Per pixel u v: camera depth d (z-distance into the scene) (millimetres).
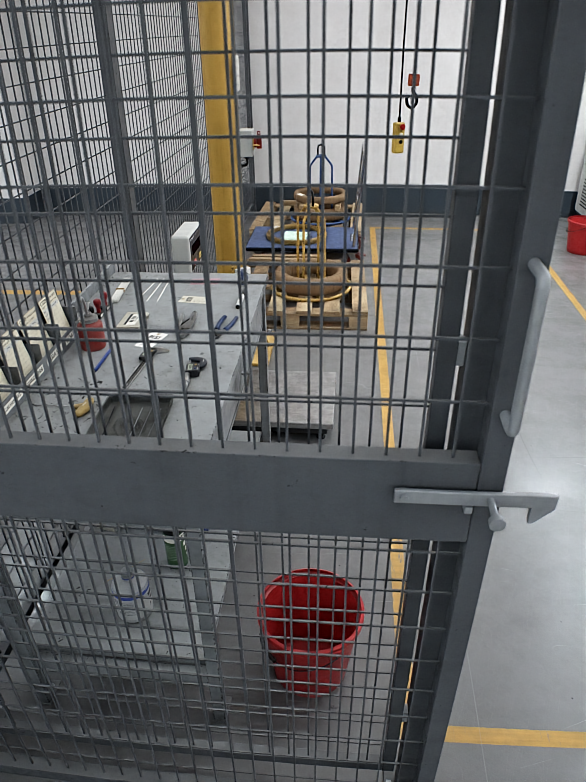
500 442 880
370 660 1925
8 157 5990
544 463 2764
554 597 2117
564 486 2625
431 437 982
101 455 964
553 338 3842
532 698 1795
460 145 753
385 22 5451
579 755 1641
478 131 741
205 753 1566
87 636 1246
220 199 3236
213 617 1167
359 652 1951
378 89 5754
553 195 696
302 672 1720
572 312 4180
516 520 2453
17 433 994
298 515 991
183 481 976
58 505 1031
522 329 786
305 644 1976
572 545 2327
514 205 773
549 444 2887
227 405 1683
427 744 1307
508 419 831
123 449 954
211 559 1985
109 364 1697
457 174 771
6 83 5716
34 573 2251
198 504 999
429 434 979
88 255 5378
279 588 1876
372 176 6184
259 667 1910
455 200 787
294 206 5706
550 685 1829
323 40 650
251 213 836
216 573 1934
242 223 765
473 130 741
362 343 3817
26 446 970
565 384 3357
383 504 963
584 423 3030
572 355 3645
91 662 1685
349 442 2931
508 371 819
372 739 1351
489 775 1606
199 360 1679
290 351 3740
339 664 1742
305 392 3116
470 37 695
